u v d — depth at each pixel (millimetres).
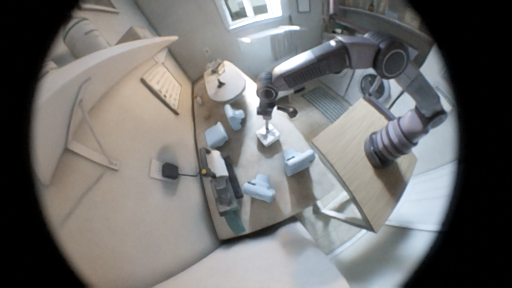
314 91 1672
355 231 614
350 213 743
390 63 60
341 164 387
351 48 91
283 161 456
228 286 91
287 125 532
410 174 175
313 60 143
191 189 429
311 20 883
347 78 1126
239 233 334
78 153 74
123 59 114
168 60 728
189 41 827
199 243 281
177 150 468
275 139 495
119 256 63
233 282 101
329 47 119
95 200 83
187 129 655
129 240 106
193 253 230
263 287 76
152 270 98
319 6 685
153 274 92
